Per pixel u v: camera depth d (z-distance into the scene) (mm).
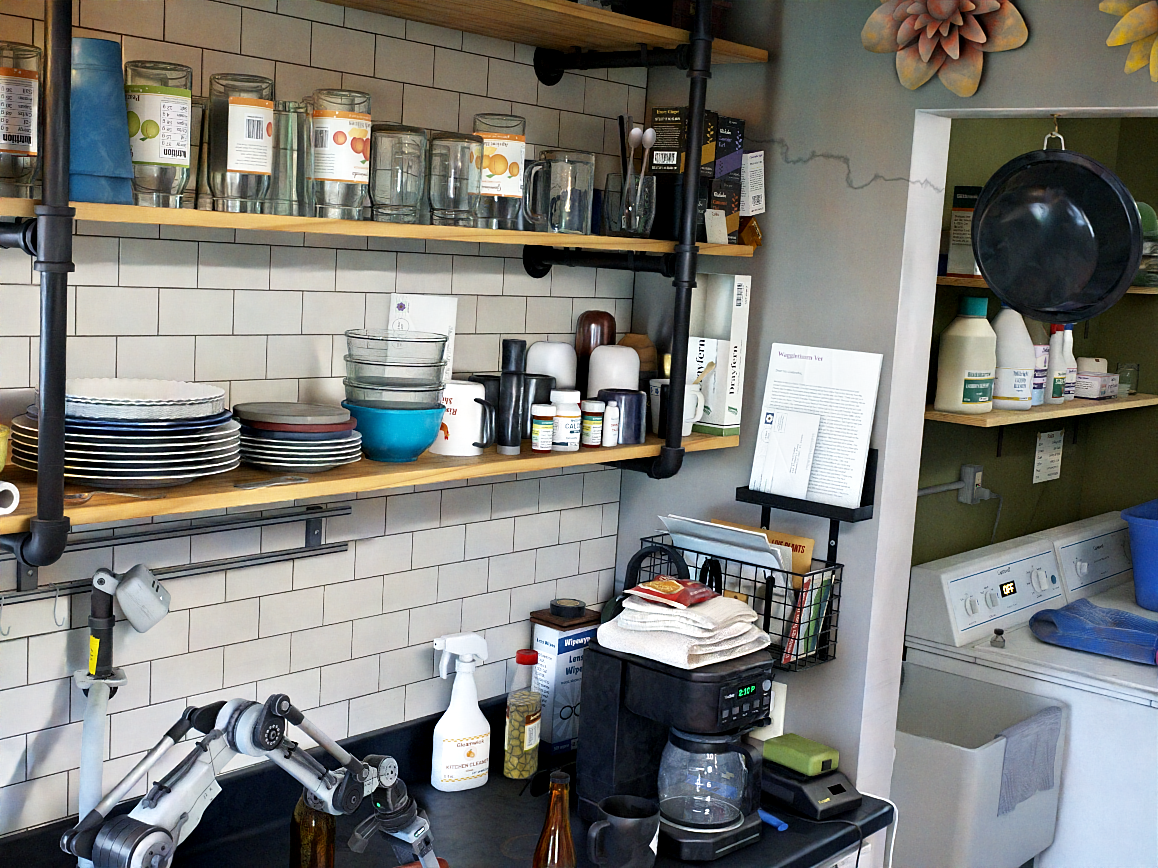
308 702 2313
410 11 2193
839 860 2421
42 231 1515
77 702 1995
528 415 2389
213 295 2079
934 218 2508
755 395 2647
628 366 2515
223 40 2037
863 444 2482
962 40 2338
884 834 2665
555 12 2116
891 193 2451
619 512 2882
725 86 2651
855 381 2503
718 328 2632
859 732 2549
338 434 1937
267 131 1769
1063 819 3393
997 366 3755
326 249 2224
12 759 1931
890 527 2529
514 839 2267
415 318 2326
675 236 2429
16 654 1916
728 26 2639
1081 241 2292
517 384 2199
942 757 3010
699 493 2740
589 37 2355
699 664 2187
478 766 2464
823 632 2514
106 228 1936
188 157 1697
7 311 1846
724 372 2569
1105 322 4636
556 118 2582
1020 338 3752
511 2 2050
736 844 2256
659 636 2203
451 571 2525
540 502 2681
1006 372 3749
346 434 1955
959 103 2364
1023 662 3439
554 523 2720
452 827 2298
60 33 1494
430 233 1971
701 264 2707
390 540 2405
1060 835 3400
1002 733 3083
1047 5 2262
